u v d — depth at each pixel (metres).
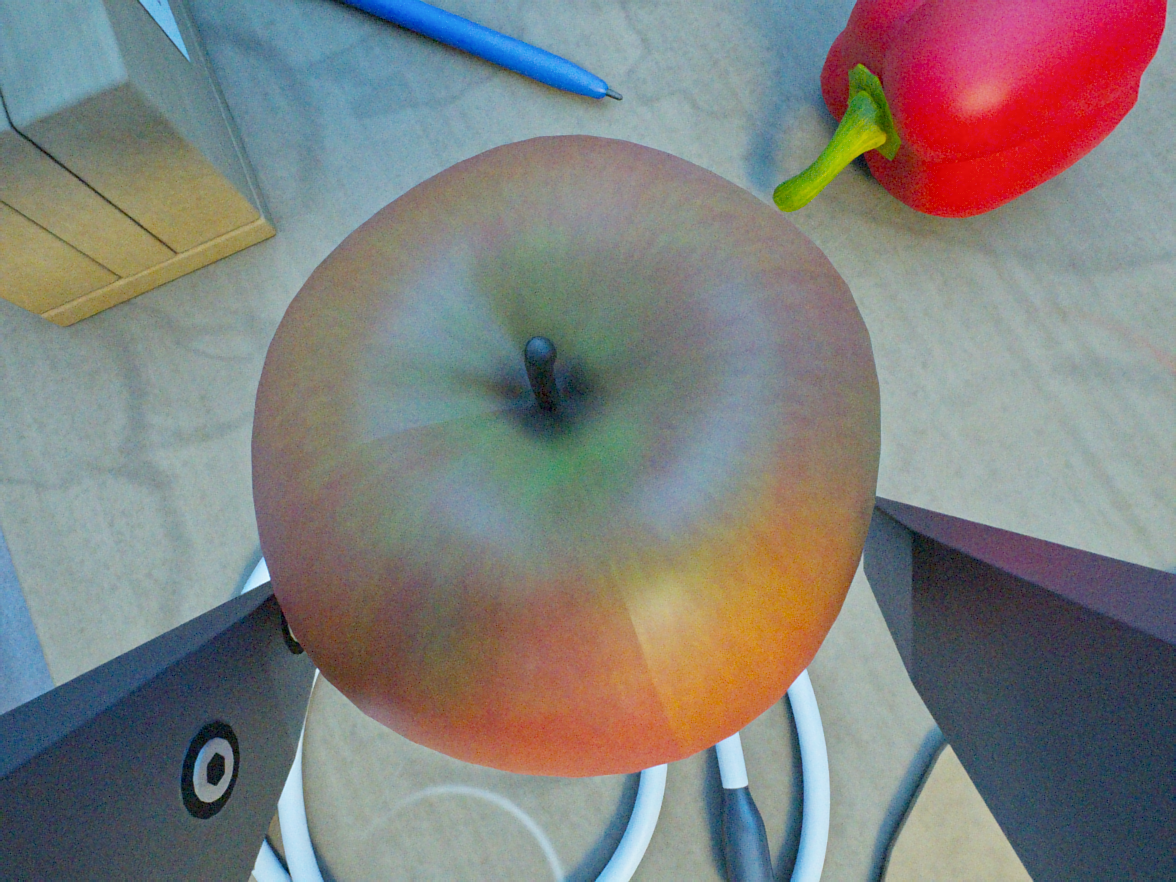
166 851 0.068
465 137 0.280
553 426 0.073
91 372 0.271
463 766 0.237
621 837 0.230
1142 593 0.059
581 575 0.064
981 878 0.218
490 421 0.072
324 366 0.071
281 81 0.290
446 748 0.074
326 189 0.280
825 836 0.220
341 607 0.068
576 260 0.073
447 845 0.233
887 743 0.231
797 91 0.276
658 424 0.069
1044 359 0.252
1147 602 0.057
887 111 0.225
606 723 0.068
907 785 0.229
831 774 0.230
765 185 0.270
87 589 0.255
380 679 0.069
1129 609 0.056
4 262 0.233
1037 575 0.065
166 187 0.233
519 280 0.073
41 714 0.063
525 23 0.289
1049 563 0.067
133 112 0.204
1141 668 0.053
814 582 0.071
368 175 0.280
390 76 0.287
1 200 0.214
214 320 0.272
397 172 0.279
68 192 0.219
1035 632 0.064
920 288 0.259
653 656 0.065
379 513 0.066
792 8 0.283
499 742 0.070
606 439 0.069
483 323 0.074
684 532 0.064
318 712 0.243
